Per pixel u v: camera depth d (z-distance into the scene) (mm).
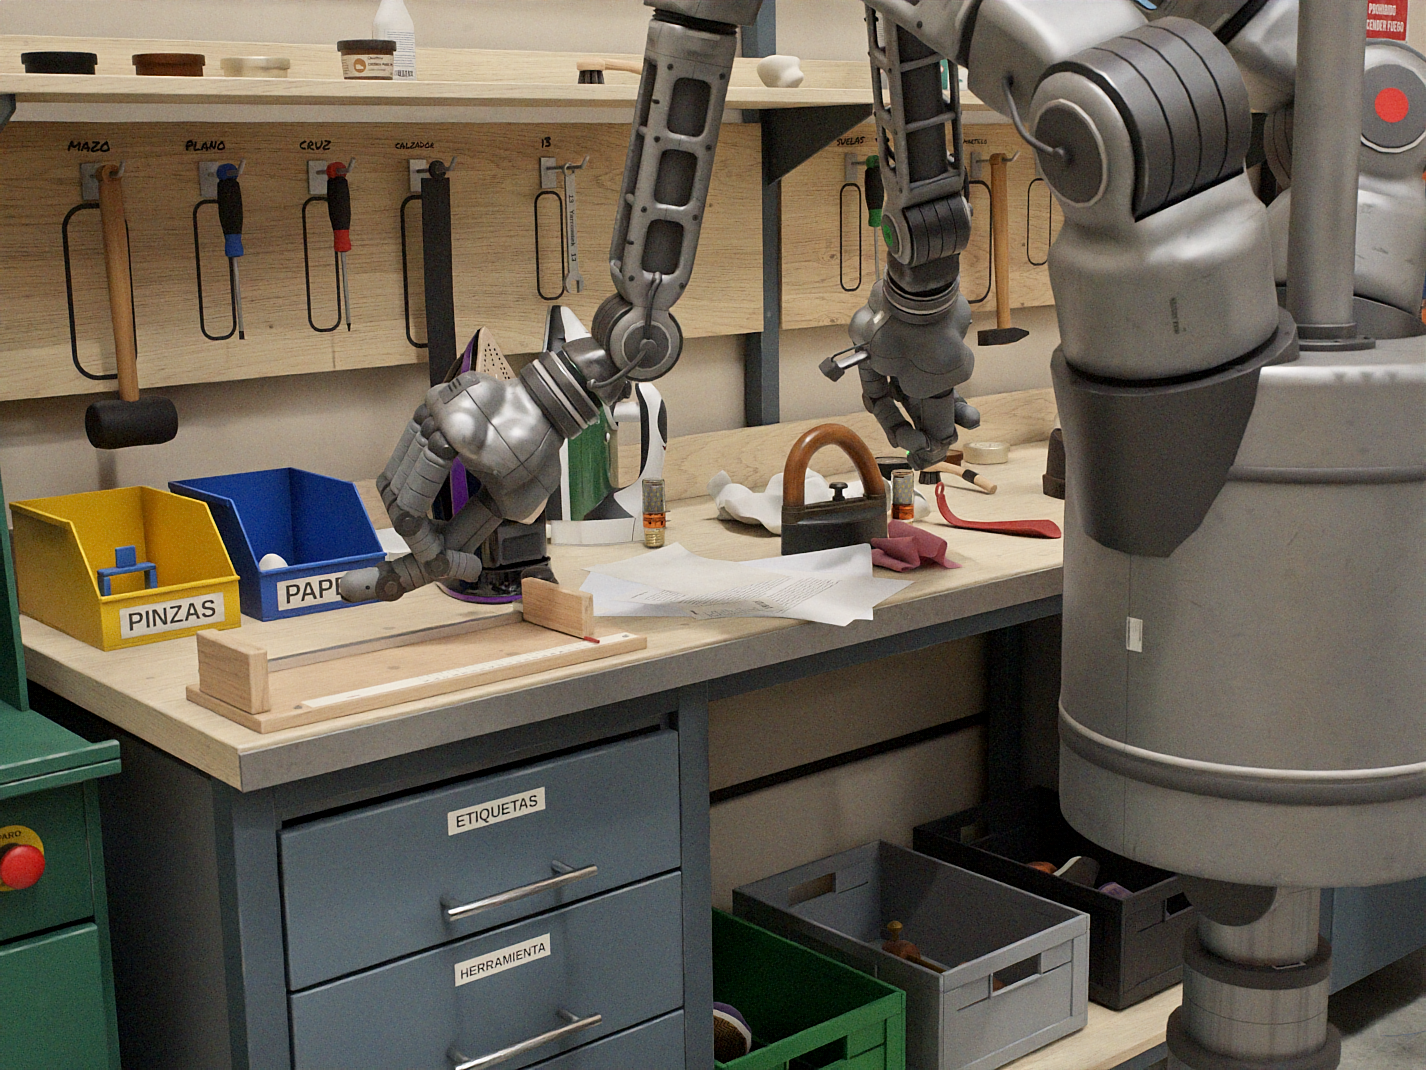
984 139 3003
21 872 1635
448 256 2337
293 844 1640
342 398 2373
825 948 2519
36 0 2060
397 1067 1744
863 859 2812
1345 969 2863
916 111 1866
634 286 1758
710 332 2687
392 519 1763
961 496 2674
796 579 2149
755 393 2787
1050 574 2219
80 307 2088
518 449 1754
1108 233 1374
